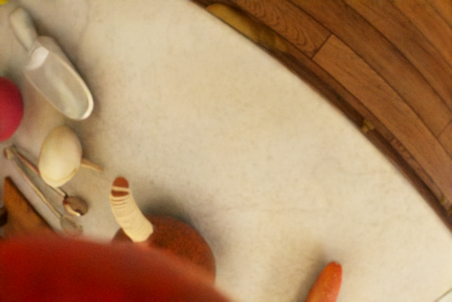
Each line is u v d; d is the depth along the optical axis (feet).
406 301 0.687
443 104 2.817
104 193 0.878
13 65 0.847
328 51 3.130
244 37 0.606
